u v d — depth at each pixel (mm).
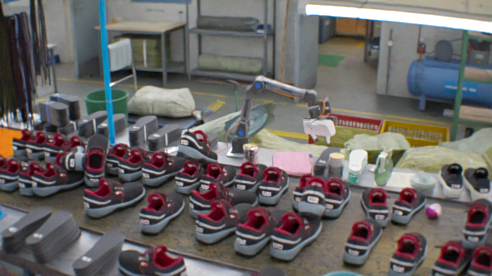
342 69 7679
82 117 3302
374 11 1603
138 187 2347
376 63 8077
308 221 2042
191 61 7370
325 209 2189
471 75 4046
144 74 7430
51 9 7990
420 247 1827
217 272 1864
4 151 2895
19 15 2177
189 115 5039
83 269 1780
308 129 2781
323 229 2136
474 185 2318
